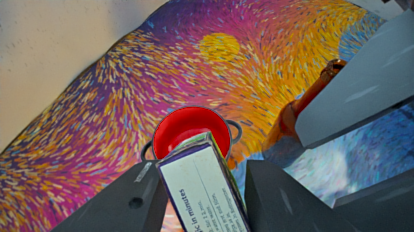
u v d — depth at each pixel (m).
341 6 0.604
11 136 0.388
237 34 0.535
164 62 0.489
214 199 0.094
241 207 0.100
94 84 0.458
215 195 0.094
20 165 0.370
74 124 0.413
